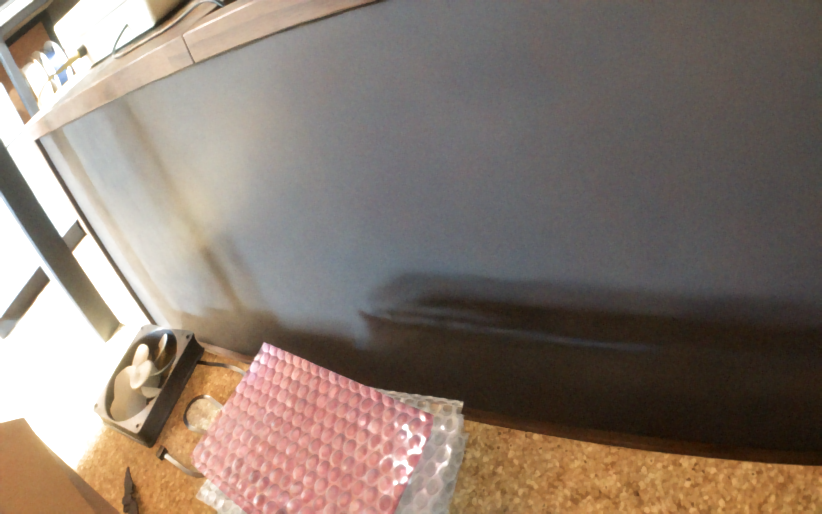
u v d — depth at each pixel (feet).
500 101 0.861
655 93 0.712
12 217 1.650
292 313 1.699
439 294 1.274
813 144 0.605
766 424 1.006
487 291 1.185
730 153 0.699
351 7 0.836
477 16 0.781
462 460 1.095
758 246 0.764
